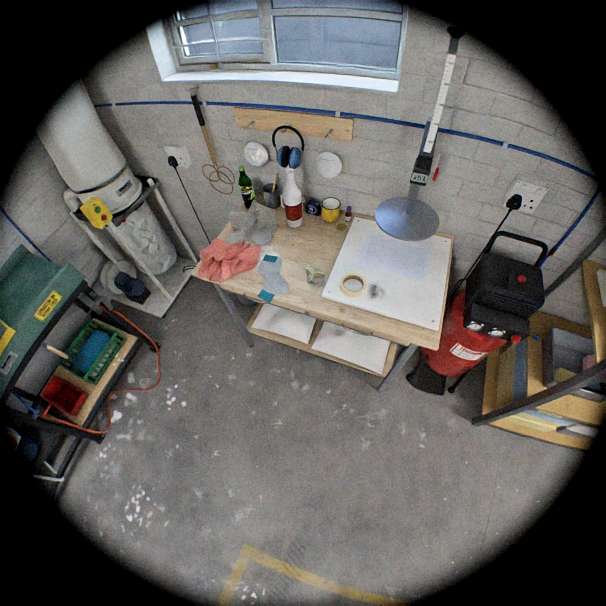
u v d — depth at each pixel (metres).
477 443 1.569
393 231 0.898
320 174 1.181
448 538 1.320
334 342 1.648
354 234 1.259
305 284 1.151
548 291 1.234
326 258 1.218
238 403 1.789
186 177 1.593
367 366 1.580
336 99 0.961
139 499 1.500
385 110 0.933
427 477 1.499
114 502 1.487
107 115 1.367
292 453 1.617
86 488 1.524
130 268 2.154
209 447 1.654
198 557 1.337
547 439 1.429
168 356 1.988
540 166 0.862
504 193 1.004
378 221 0.927
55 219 1.646
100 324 1.774
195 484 1.545
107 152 1.318
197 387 1.857
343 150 1.125
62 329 1.913
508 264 1.057
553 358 1.143
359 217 1.342
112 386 1.700
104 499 1.494
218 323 2.109
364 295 1.085
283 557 1.333
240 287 1.161
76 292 1.303
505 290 1.000
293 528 1.408
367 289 1.099
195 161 1.463
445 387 1.720
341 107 0.980
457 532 1.331
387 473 1.528
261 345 1.994
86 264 1.971
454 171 1.020
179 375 1.908
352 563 1.299
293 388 1.821
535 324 1.354
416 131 0.953
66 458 1.453
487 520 1.342
